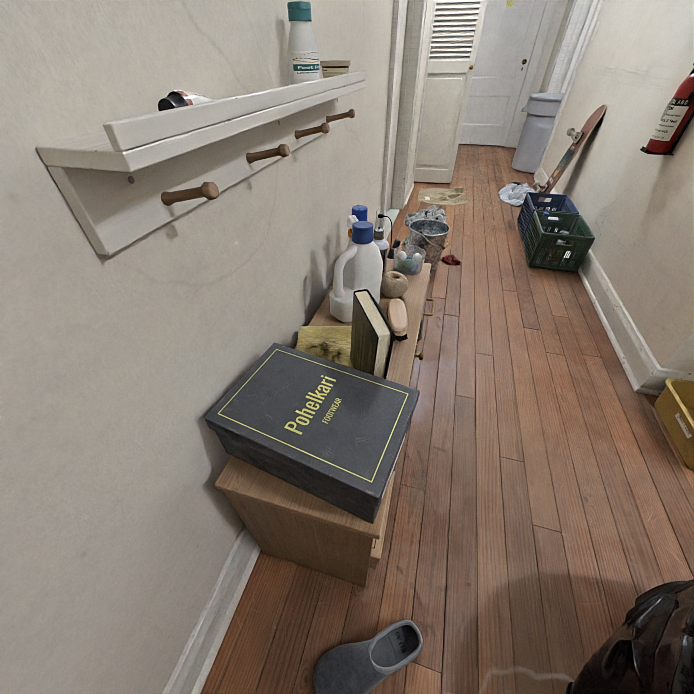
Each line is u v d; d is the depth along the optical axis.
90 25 0.314
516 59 4.166
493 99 4.486
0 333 0.291
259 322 0.757
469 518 1.005
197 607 0.723
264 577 0.897
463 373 1.455
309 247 0.974
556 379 1.423
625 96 1.994
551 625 0.817
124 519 0.471
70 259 0.336
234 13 0.496
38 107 0.287
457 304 1.847
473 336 1.641
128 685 0.547
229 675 0.757
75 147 0.283
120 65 0.348
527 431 1.232
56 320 0.333
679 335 1.237
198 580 0.706
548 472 1.112
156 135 0.295
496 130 4.694
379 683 0.745
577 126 2.694
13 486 0.323
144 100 0.382
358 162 1.322
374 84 1.338
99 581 0.448
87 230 0.339
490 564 0.915
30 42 0.274
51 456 0.354
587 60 2.753
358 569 0.765
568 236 1.956
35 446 0.336
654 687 0.537
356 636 0.805
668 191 1.449
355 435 0.546
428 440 1.207
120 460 0.444
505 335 1.644
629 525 0.987
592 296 1.871
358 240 0.854
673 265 1.335
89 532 0.418
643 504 1.032
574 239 1.957
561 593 0.865
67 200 0.319
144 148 0.286
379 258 0.911
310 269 1.017
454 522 0.997
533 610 0.840
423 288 1.115
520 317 1.753
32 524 0.348
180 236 0.474
